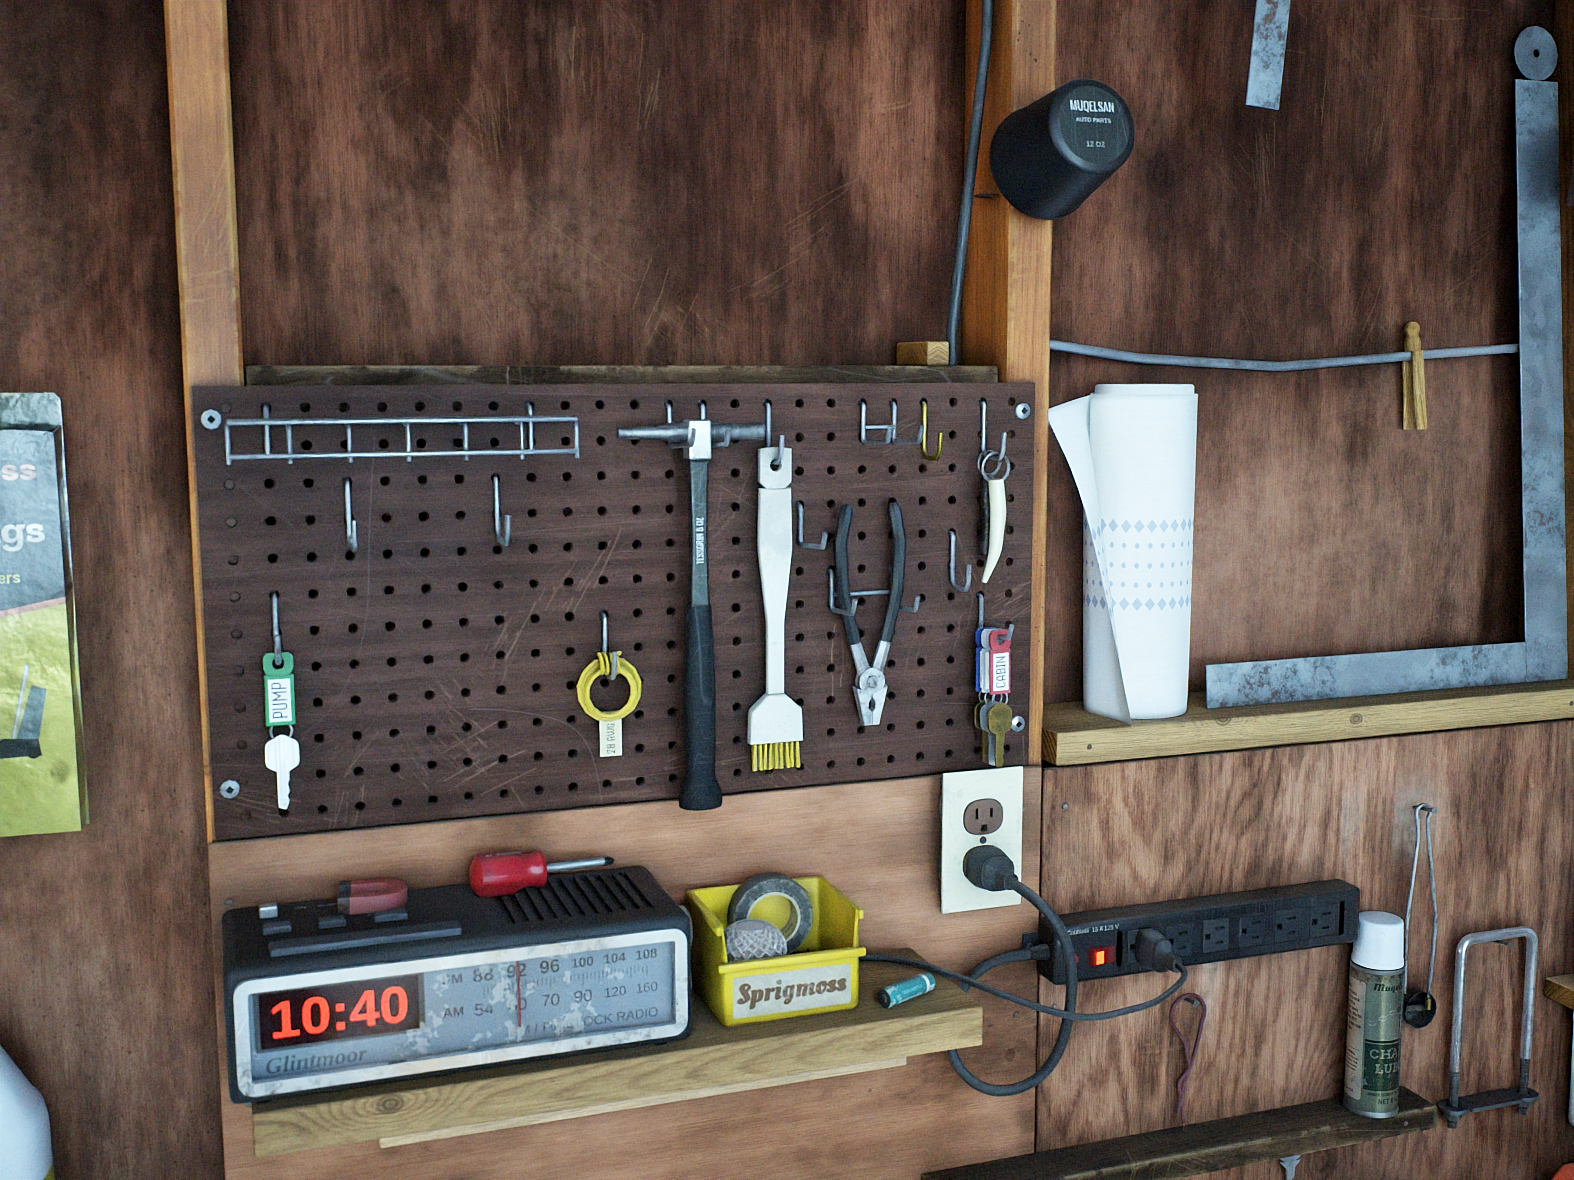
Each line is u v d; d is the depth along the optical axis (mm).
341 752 1116
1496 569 1560
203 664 1085
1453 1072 1472
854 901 1261
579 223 1220
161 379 1135
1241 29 1391
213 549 1071
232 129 1130
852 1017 1141
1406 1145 1485
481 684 1143
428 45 1167
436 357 1197
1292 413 1458
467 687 1140
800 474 1208
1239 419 1440
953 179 1318
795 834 1237
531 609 1149
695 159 1244
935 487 1244
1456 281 1501
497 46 1184
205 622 1075
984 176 1283
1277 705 1396
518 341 1216
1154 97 1371
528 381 1149
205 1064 1205
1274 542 1469
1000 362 1272
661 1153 1233
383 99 1161
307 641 1099
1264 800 1382
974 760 1285
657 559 1176
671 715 1198
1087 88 1155
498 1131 1186
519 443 1131
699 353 1265
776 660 1197
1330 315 1459
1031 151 1168
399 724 1127
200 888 1187
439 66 1172
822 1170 1282
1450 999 1481
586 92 1210
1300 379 1457
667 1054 1082
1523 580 1565
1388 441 1498
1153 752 1325
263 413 1068
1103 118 1157
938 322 1330
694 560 1149
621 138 1223
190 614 1161
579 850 1180
